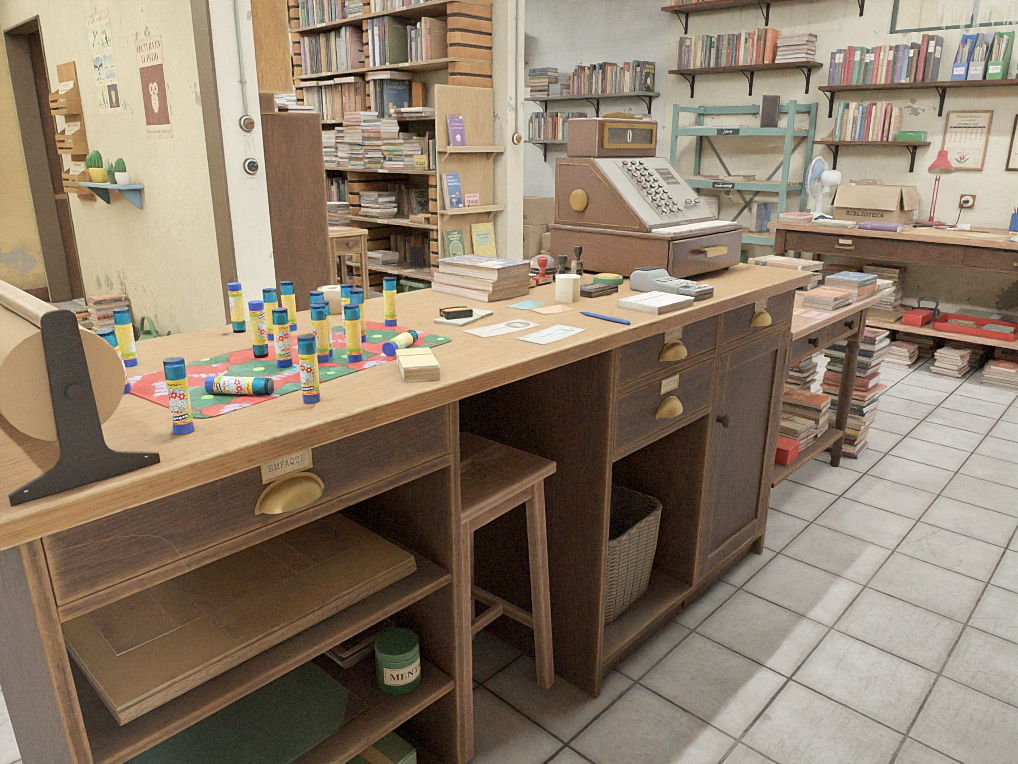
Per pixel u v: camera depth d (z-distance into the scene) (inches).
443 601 52.37
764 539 98.48
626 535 71.62
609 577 71.77
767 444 88.09
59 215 242.30
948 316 176.20
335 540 52.58
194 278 158.40
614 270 79.00
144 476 32.09
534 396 66.56
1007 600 84.77
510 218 190.92
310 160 152.25
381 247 211.87
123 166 165.89
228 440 35.83
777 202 212.79
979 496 110.26
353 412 39.84
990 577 89.39
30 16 198.37
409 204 203.90
